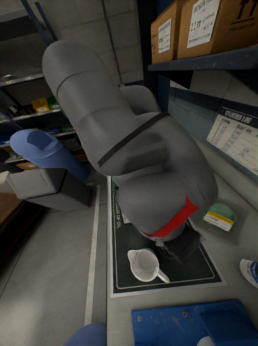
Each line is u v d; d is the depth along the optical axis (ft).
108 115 0.353
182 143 0.367
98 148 0.365
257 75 0.693
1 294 3.148
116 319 0.895
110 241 1.311
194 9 0.777
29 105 5.000
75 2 3.048
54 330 2.536
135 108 0.699
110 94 0.370
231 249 1.087
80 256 3.504
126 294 0.983
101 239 3.763
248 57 0.512
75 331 2.479
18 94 4.618
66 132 5.047
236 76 0.688
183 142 0.367
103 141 0.356
